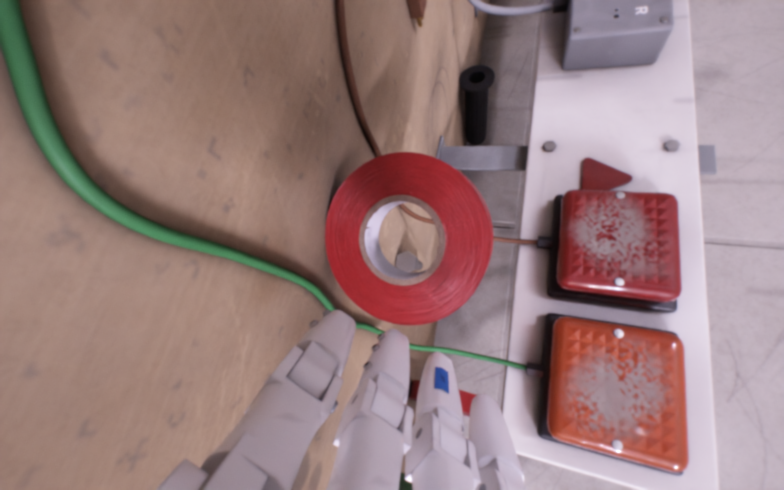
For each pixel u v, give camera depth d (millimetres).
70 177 73
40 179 72
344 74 184
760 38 504
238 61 117
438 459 76
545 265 301
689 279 264
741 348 393
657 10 305
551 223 311
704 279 262
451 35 407
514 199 536
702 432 233
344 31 172
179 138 100
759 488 351
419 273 176
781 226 420
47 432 77
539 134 345
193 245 103
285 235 150
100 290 84
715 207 448
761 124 465
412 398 373
